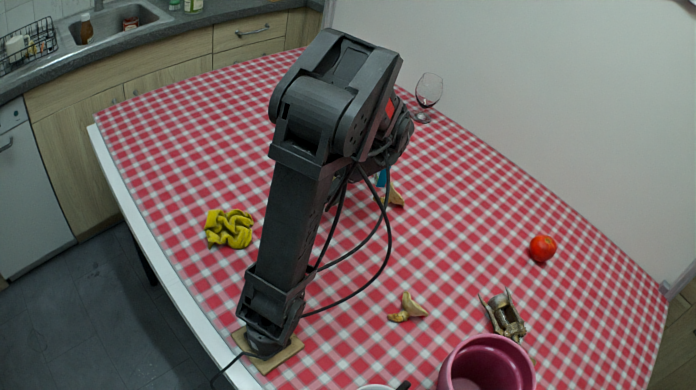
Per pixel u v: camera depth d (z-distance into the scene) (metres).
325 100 0.350
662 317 0.726
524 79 0.932
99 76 1.115
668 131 0.678
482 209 0.894
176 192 0.764
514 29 0.888
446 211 0.867
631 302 0.752
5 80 0.844
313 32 1.701
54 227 1.269
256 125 0.970
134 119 0.911
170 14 1.279
